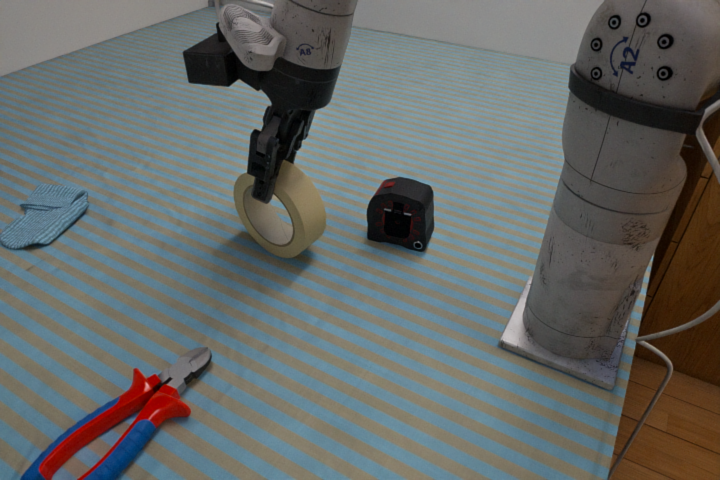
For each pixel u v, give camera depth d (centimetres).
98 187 76.6
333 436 45.1
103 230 68.3
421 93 104.2
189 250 65.1
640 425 55.7
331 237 67.2
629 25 33.3
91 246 65.7
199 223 69.6
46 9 116.2
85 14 124.5
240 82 108.8
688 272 131.3
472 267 62.7
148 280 60.7
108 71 114.2
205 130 91.2
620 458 59.9
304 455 43.7
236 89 105.8
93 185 77.1
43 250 65.0
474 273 61.8
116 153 84.8
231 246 65.7
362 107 98.9
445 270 62.2
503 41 122.8
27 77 111.8
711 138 120.4
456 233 68.0
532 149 86.0
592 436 45.0
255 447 44.3
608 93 35.8
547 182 77.9
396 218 63.1
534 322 51.5
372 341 53.6
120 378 49.8
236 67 51.5
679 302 136.9
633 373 148.3
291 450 44.1
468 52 123.9
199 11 152.7
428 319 56.0
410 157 83.7
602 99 36.5
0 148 86.3
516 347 51.7
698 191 119.9
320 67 47.6
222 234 67.7
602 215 40.8
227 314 56.5
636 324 55.4
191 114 96.4
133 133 90.4
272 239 63.8
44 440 44.5
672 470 125.3
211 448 44.2
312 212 58.6
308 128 60.9
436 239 66.9
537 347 51.5
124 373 50.2
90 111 97.7
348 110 97.8
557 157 83.9
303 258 63.9
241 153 84.7
